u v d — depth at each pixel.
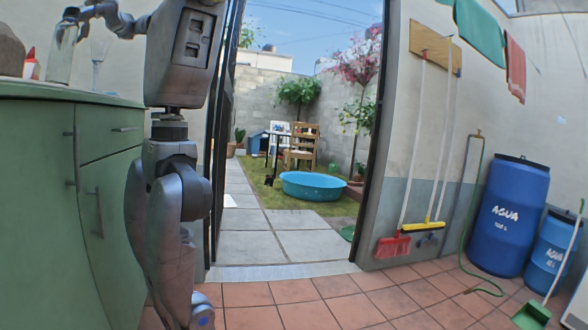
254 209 2.364
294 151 3.876
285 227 2.021
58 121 0.288
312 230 2.022
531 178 1.144
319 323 0.982
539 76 1.253
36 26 0.347
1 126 0.142
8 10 0.182
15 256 0.172
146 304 0.897
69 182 0.334
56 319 0.241
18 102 0.169
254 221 2.064
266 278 1.289
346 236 1.935
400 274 1.433
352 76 4.115
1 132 0.144
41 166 0.251
